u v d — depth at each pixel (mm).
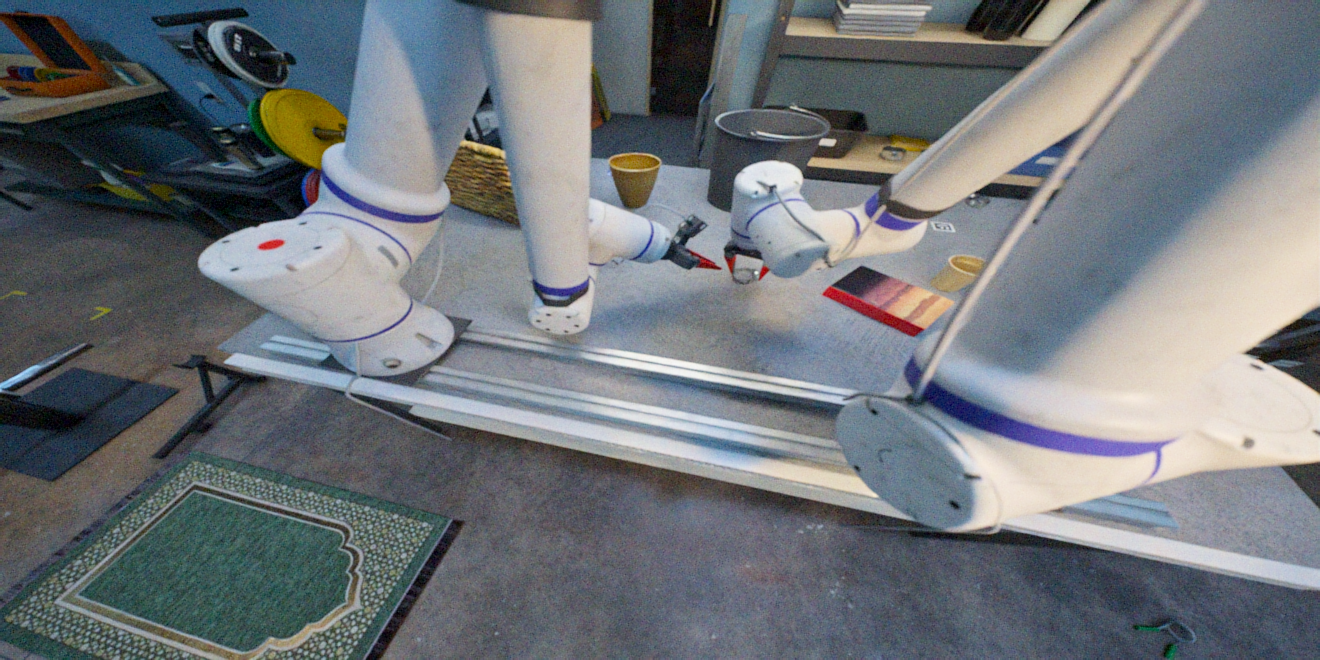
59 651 997
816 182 1237
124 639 1015
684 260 672
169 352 1724
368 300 500
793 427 605
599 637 1029
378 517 1236
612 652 1007
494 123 2390
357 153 447
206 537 1190
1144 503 492
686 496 1295
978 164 371
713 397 644
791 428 604
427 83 368
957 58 923
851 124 1352
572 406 587
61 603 1068
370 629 1034
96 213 2589
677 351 716
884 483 354
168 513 1238
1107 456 230
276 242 439
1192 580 1135
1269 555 483
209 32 1244
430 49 340
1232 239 157
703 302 815
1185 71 153
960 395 262
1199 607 1088
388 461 1372
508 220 1022
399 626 1040
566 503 1275
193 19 1230
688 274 884
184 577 1115
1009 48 886
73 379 1602
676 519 1242
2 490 1287
